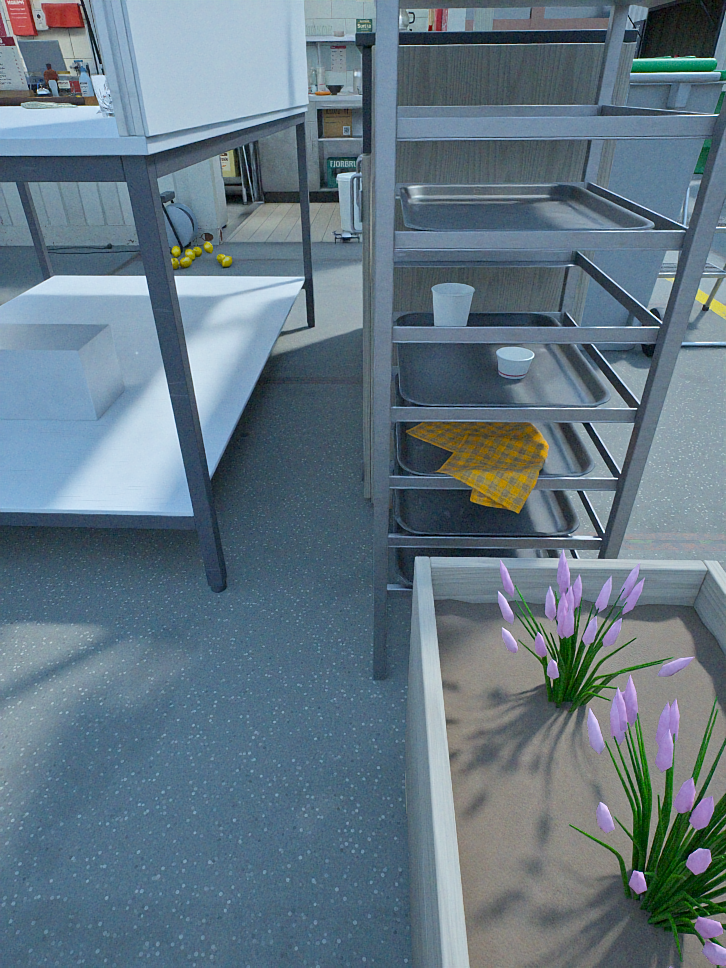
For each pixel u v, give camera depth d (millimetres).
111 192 4302
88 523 1296
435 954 479
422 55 1080
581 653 631
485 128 681
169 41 942
